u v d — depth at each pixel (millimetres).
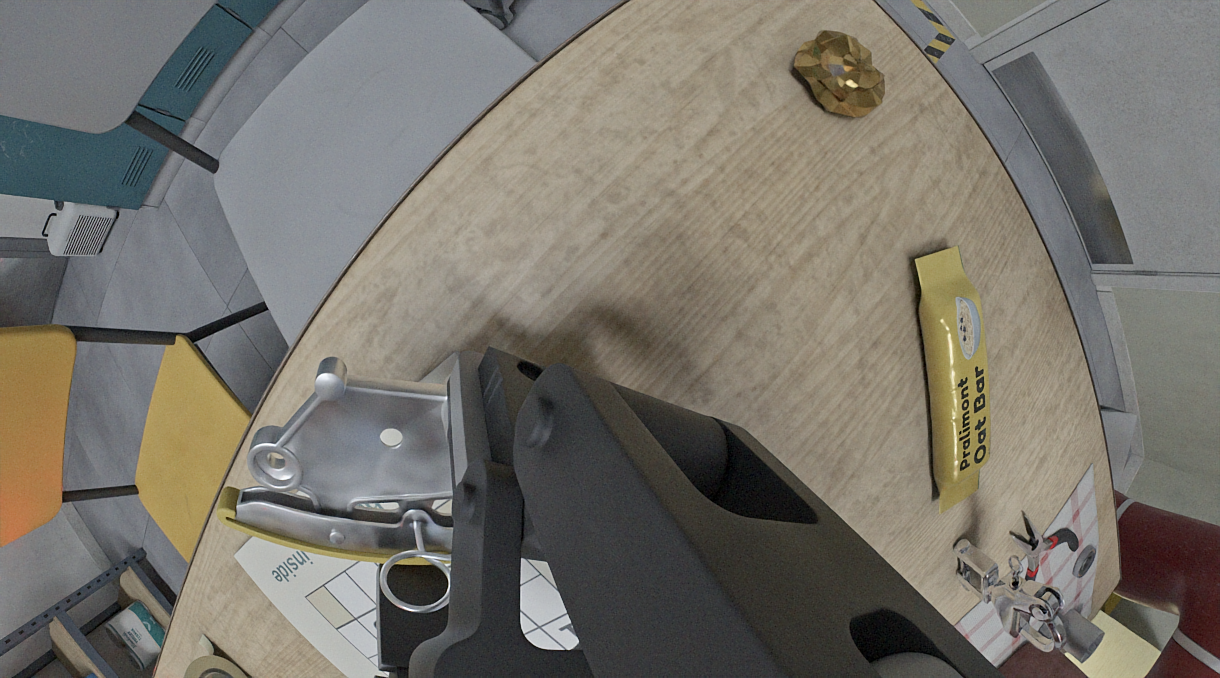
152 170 703
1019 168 868
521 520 51
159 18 188
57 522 827
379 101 405
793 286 166
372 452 97
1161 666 137
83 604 744
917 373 172
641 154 159
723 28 152
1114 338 924
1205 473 617
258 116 397
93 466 924
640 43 153
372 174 416
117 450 916
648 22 151
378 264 162
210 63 650
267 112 398
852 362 171
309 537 97
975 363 152
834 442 175
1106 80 473
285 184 412
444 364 162
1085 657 171
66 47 125
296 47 789
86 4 116
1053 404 179
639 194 161
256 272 424
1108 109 519
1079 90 569
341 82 399
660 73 155
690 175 160
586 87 155
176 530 469
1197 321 525
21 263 600
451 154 157
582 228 162
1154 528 235
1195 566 155
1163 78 328
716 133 158
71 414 893
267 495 92
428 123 411
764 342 169
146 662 732
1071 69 549
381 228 161
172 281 856
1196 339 547
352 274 162
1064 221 889
